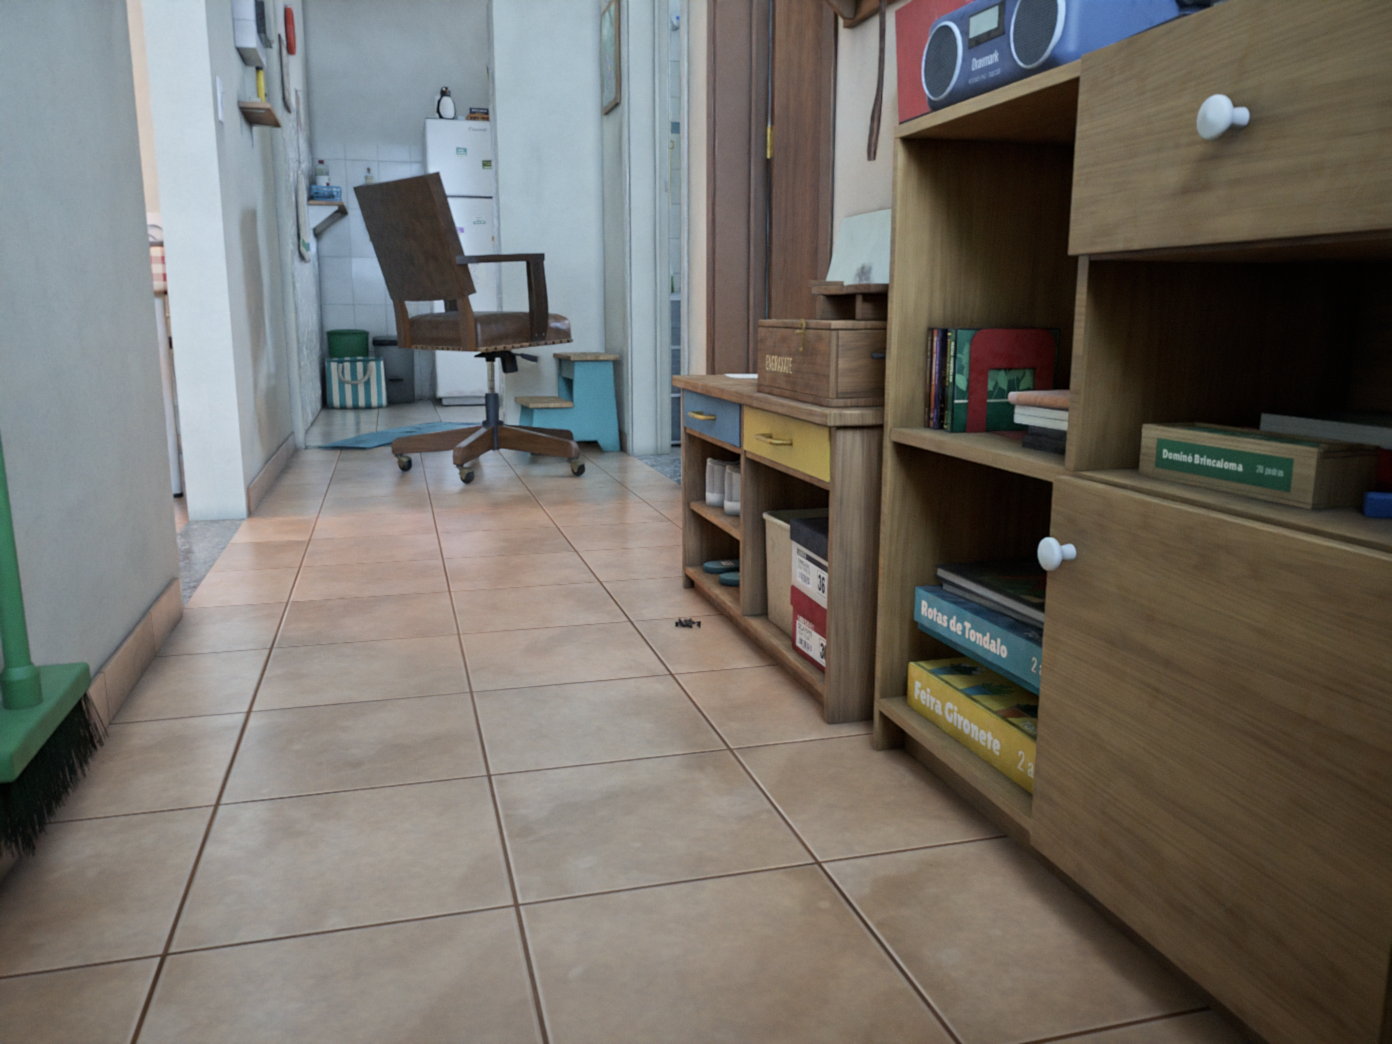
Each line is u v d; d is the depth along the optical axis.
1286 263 1.029
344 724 1.558
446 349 3.809
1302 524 0.758
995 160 1.350
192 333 2.981
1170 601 0.864
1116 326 0.993
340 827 1.247
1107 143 0.910
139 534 1.832
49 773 1.096
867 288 1.525
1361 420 0.926
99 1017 0.911
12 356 1.264
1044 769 1.049
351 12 6.753
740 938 1.027
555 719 1.578
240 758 1.439
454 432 4.005
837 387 1.501
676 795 1.331
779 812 1.286
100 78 1.733
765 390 1.753
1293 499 0.828
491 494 3.516
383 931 1.038
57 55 1.506
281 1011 0.919
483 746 1.480
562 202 4.744
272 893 1.106
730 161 3.134
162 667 1.806
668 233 4.322
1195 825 0.850
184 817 1.271
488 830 1.240
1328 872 0.728
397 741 1.497
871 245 2.097
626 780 1.373
